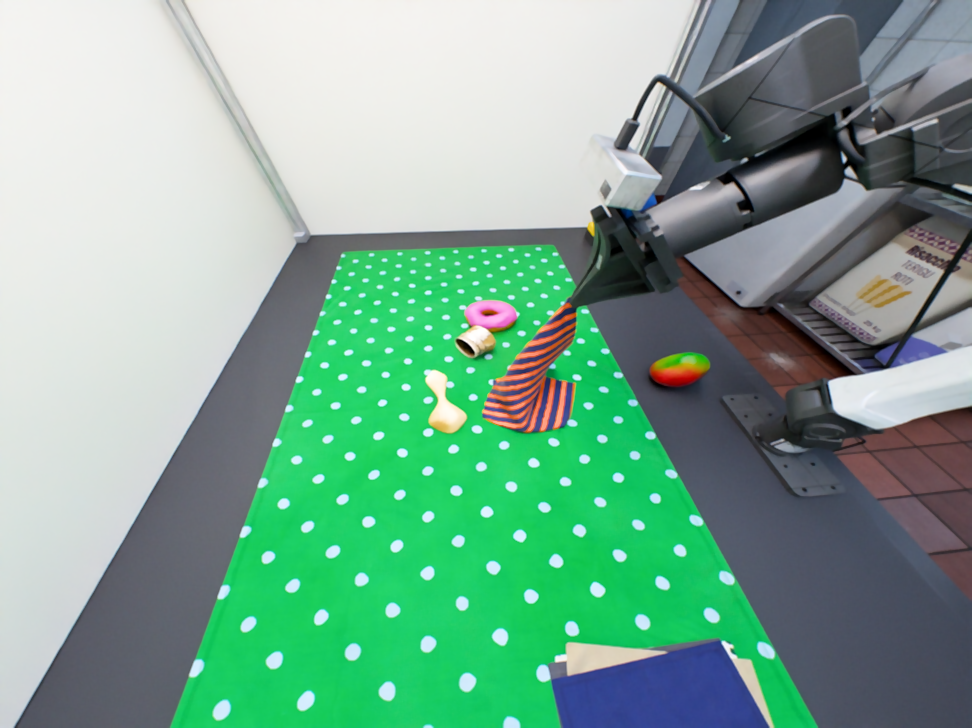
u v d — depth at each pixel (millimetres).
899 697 313
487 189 882
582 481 455
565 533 409
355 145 763
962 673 325
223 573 378
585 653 330
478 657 329
